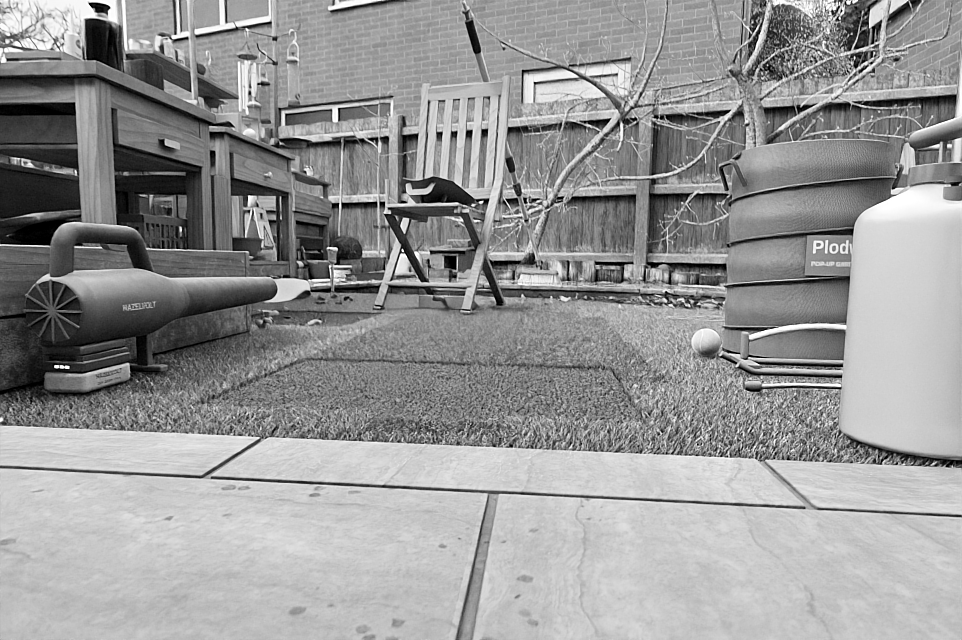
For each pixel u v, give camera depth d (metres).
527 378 1.282
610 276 4.840
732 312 1.576
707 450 0.775
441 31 7.288
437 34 7.312
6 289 1.012
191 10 2.560
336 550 0.485
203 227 2.520
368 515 0.552
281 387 1.139
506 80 2.905
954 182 0.713
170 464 0.678
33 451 0.715
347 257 5.590
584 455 0.730
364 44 7.728
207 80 3.135
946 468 0.703
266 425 0.873
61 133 2.005
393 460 0.702
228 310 1.737
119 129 1.981
